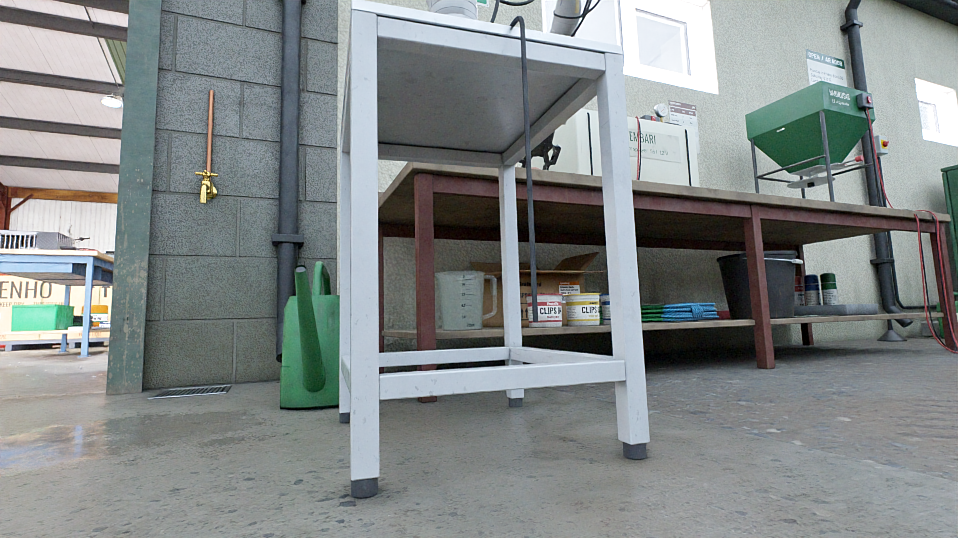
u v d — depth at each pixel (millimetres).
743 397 1098
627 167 696
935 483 526
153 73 1638
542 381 616
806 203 1786
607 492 529
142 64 1628
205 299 1662
